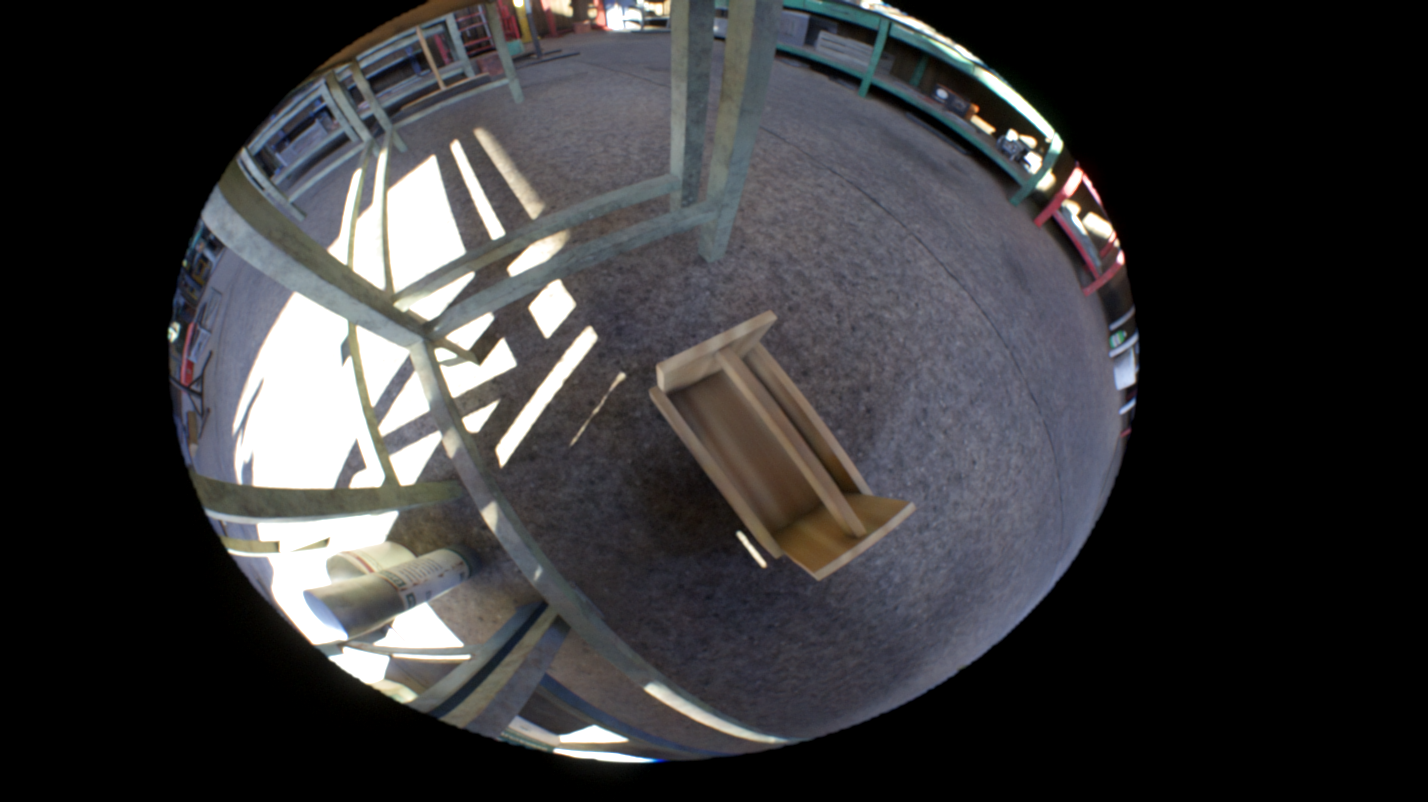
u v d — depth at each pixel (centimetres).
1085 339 58.4
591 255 47.3
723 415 54.6
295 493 18.4
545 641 26.1
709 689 34.3
